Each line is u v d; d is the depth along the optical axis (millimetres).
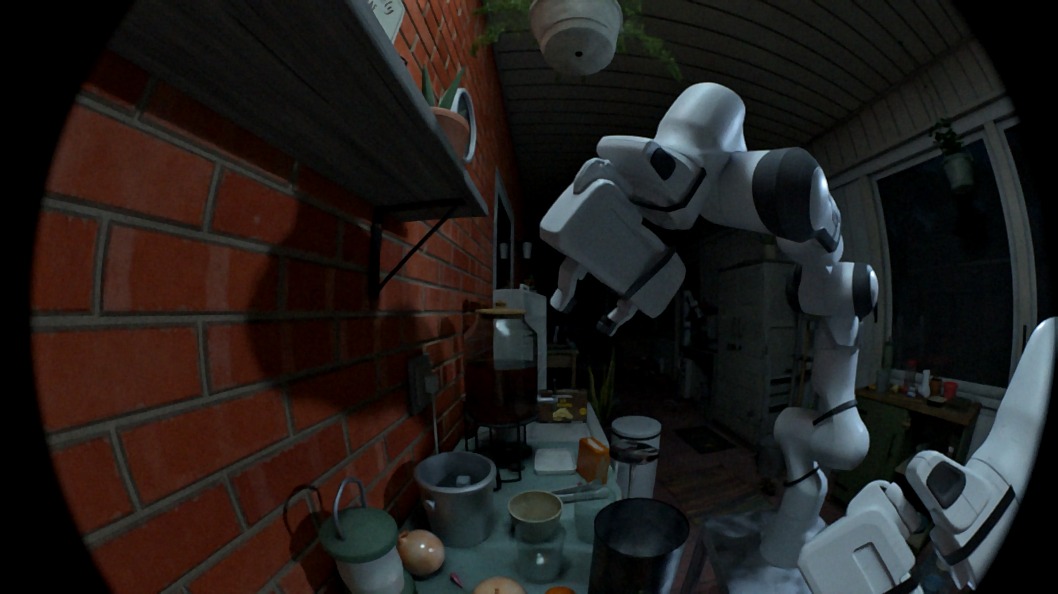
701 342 3618
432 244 714
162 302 102
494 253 1629
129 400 61
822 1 447
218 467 138
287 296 259
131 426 58
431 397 618
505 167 1943
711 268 3767
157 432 82
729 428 2552
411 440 566
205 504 109
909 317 2444
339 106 179
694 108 242
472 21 819
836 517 976
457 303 941
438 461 521
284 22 78
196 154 113
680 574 1012
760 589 363
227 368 171
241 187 176
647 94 1586
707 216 338
